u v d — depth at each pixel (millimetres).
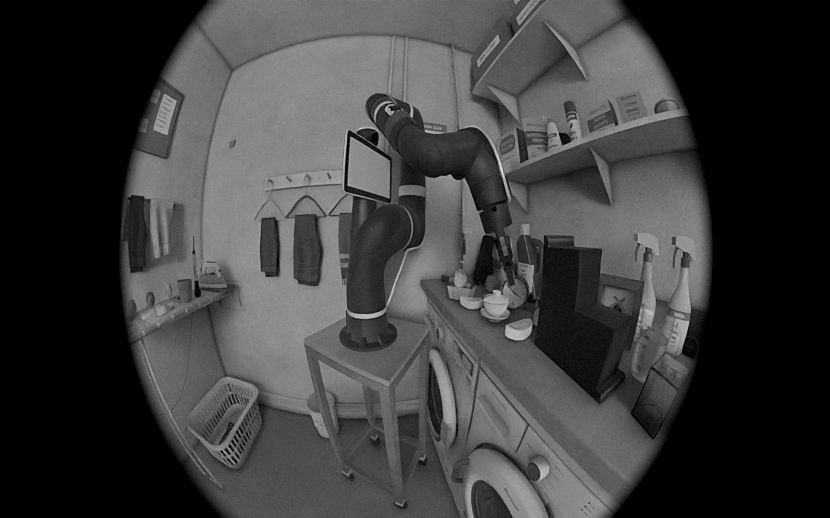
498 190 379
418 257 1085
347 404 1046
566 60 461
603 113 312
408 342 574
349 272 527
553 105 651
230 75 628
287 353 946
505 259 374
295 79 822
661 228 208
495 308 503
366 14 706
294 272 875
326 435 827
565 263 283
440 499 517
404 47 960
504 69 716
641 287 194
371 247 494
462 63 1057
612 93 296
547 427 177
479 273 999
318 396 537
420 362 685
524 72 688
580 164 528
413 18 777
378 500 502
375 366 446
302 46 790
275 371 927
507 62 659
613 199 425
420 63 996
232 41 380
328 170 942
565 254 283
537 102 756
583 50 337
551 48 454
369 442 875
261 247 828
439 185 1083
